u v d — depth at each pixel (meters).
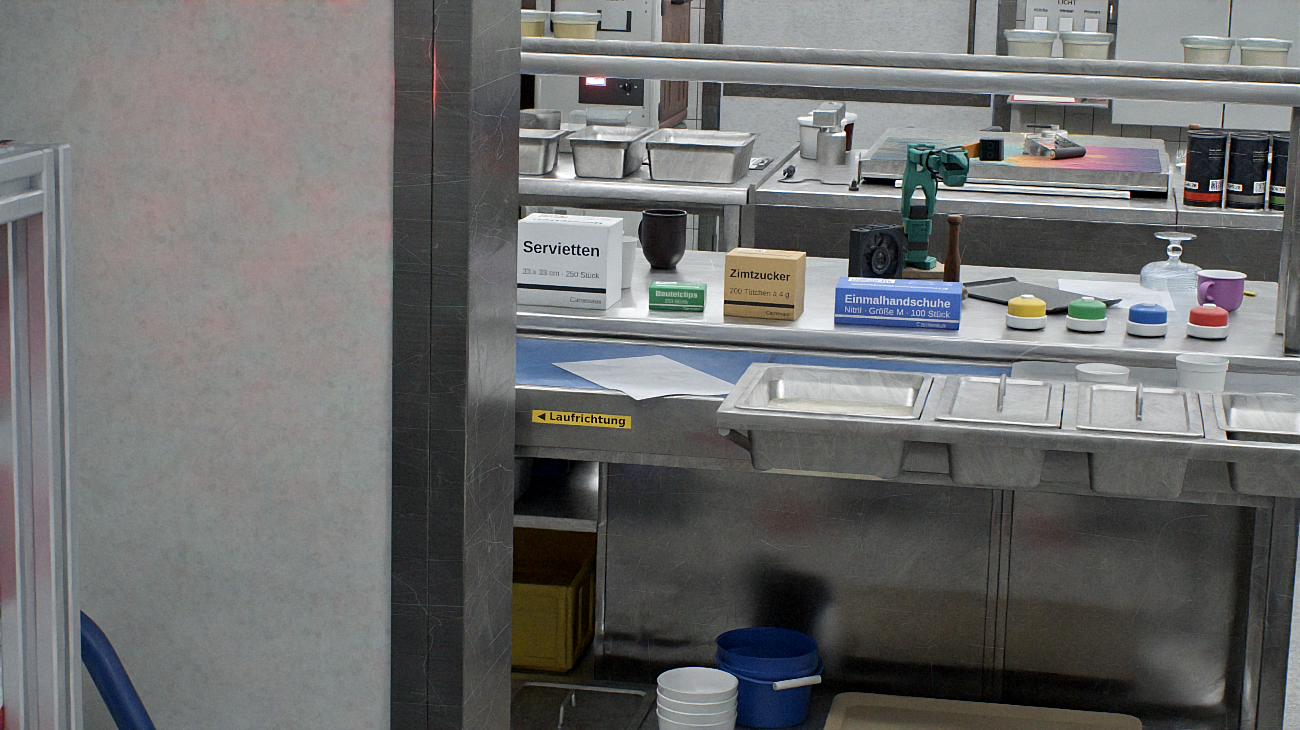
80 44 1.928
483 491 1.991
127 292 1.960
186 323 1.956
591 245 4.483
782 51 4.296
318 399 1.949
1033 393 3.754
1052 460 3.875
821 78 4.293
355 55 1.891
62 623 1.250
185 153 1.930
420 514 1.946
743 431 3.953
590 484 4.777
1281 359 4.239
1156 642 4.386
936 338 4.337
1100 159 6.397
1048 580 4.399
